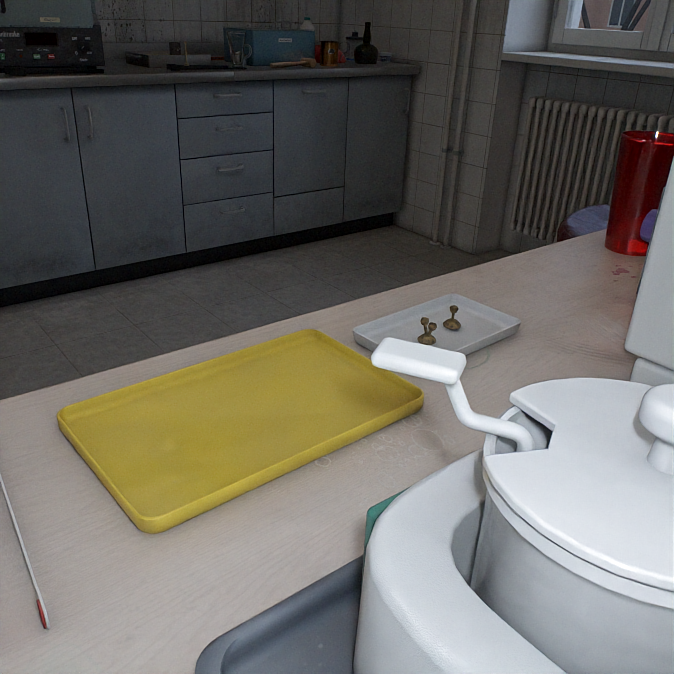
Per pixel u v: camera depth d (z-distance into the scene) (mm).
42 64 2478
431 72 3389
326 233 3610
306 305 2815
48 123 2474
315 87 3130
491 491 228
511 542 226
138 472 436
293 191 3278
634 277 802
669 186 477
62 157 2550
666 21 2728
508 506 217
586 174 2924
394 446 477
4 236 2528
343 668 311
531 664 214
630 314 703
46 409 504
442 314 682
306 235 3530
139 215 2831
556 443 238
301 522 404
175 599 349
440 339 630
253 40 3000
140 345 2439
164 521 386
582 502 210
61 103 2475
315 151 3269
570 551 196
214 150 2932
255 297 2872
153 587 355
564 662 219
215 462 448
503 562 232
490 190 3351
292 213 3325
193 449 461
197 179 2934
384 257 3389
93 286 2903
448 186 3493
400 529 268
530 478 220
